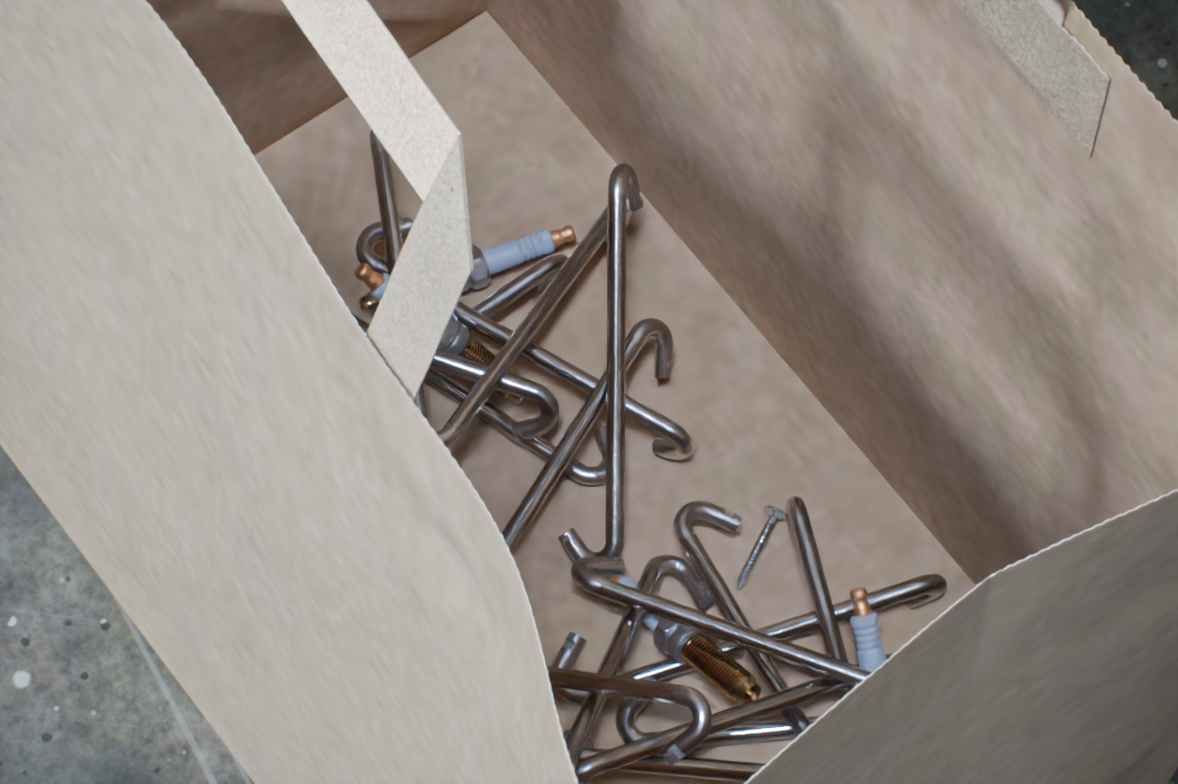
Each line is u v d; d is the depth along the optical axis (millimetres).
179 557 1037
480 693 835
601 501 1175
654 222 1223
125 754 1126
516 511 1146
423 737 904
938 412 1104
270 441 891
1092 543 790
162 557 1054
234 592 1000
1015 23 873
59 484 1121
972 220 984
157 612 1103
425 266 761
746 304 1203
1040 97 888
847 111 1021
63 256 970
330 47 765
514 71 1245
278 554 936
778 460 1186
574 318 1205
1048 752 928
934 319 1059
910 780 860
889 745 819
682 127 1158
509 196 1223
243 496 939
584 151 1233
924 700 811
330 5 763
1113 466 1002
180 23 1112
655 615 1124
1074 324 963
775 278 1164
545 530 1169
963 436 1097
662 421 1162
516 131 1235
